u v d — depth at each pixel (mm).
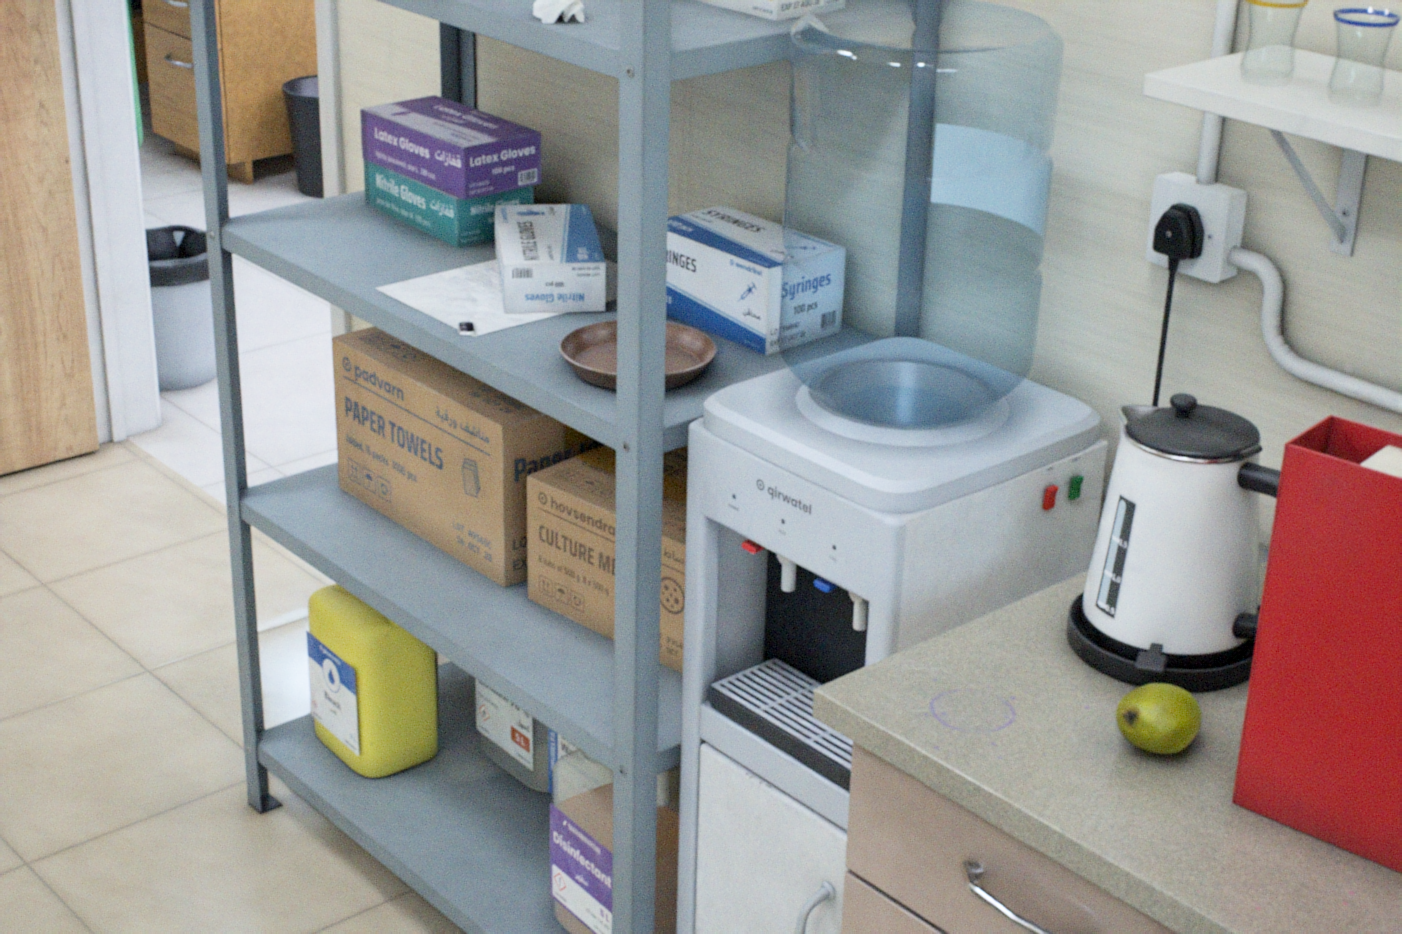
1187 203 2102
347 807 3029
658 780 2616
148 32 6235
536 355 2447
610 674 2587
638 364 2205
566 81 2882
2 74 4016
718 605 2367
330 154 3380
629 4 2069
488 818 3012
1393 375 2011
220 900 3023
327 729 3149
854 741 1865
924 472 2076
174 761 3351
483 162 2761
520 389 2392
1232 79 1882
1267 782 1707
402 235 2833
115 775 3310
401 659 3042
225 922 2976
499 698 3081
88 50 4146
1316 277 2049
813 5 2268
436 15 2333
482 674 2615
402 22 3153
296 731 3212
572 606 2701
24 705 3495
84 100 4175
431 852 2933
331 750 3157
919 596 2106
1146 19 2126
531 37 2210
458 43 3042
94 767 3330
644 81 2086
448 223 2793
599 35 2158
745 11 2268
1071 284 2288
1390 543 1573
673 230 2539
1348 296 2027
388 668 3033
